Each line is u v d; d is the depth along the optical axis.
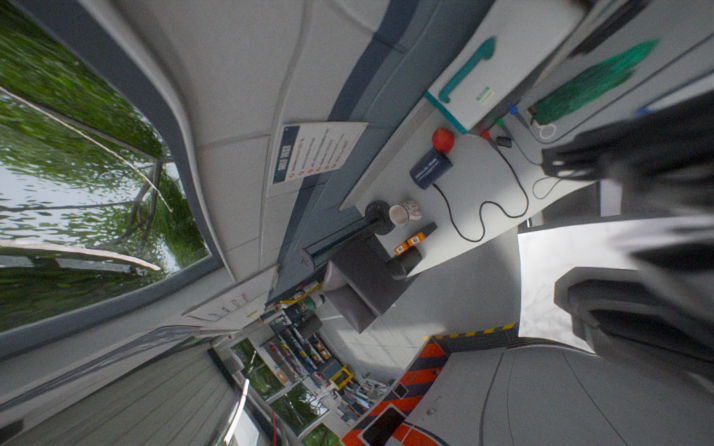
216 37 0.128
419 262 0.785
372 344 3.516
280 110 0.272
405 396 1.648
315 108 0.314
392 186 0.766
